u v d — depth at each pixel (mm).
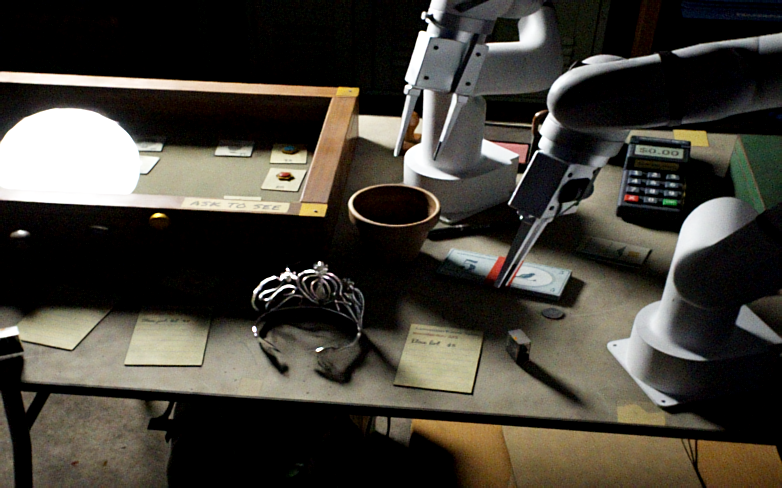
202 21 3161
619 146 1131
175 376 1336
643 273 1520
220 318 1429
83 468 2130
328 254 1550
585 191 1152
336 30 3136
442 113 1537
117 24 3276
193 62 3342
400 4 3060
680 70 1014
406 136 1778
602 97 1044
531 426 1292
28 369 1344
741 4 2845
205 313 1435
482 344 1391
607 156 1128
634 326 1317
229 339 1394
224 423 1901
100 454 2161
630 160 1687
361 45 3164
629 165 1694
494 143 1789
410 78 1425
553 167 1131
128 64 3325
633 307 1457
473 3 1357
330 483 1883
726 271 1078
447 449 2086
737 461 2069
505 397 1311
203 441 1904
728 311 1243
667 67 1014
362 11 3089
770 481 2029
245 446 2181
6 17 3281
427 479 2023
